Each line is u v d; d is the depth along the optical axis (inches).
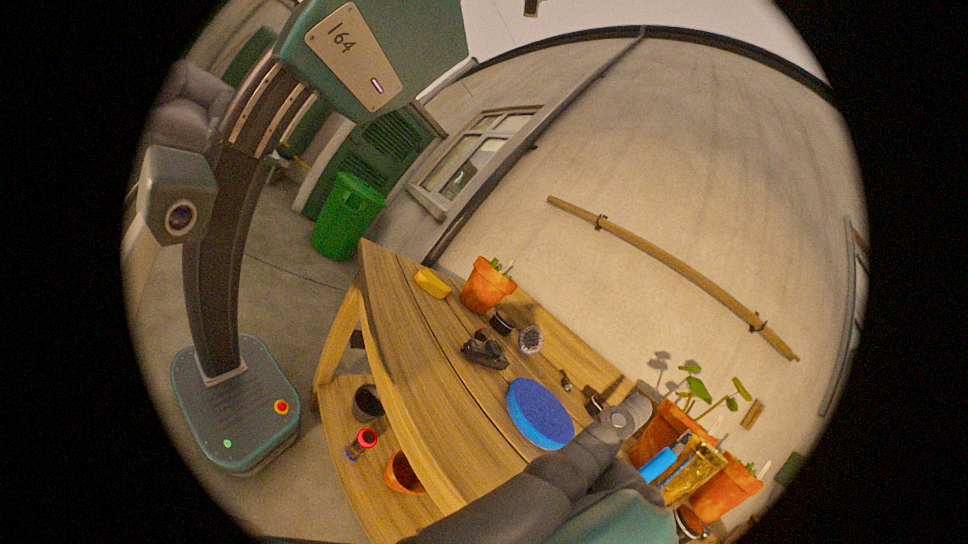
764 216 9.18
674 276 17.05
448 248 40.95
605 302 21.07
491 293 18.94
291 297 26.93
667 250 18.59
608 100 34.36
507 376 12.04
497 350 11.48
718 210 14.97
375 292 10.13
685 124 20.91
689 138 19.97
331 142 46.86
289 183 55.45
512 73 82.76
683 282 16.09
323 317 31.72
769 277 7.55
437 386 7.23
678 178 20.06
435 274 21.83
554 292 25.30
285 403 8.58
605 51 47.98
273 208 37.13
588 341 20.24
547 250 28.47
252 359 8.24
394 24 3.31
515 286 19.64
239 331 11.00
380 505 5.74
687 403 7.46
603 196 26.66
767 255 8.29
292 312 24.77
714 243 14.58
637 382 14.88
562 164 33.73
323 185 52.85
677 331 14.58
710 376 9.70
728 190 14.16
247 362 7.34
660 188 21.54
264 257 25.12
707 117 17.75
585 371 18.01
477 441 5.39
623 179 25.65
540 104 48.58
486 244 35.51
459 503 2.49
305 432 10.37
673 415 6.94
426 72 6.75
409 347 8.38
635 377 15.29
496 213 37.49
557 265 26.66
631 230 22.41
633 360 16.32
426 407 5.71
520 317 25.29
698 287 14.65
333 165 52.07
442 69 7.29
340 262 53.77
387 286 11.79
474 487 3.20
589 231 25.93
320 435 11.90
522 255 30.48
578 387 17.53
